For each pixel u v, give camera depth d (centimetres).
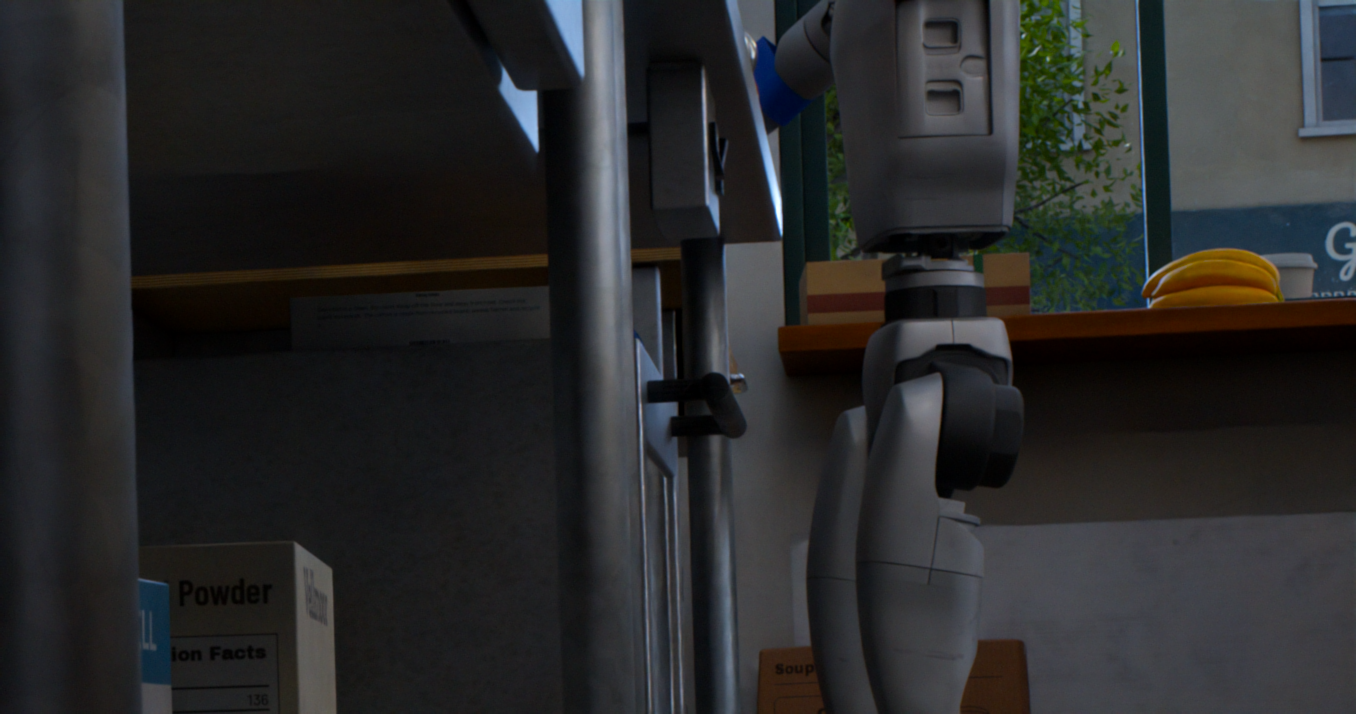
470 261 377.0
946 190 336.7
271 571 157.4
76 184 74.7
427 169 309.0
